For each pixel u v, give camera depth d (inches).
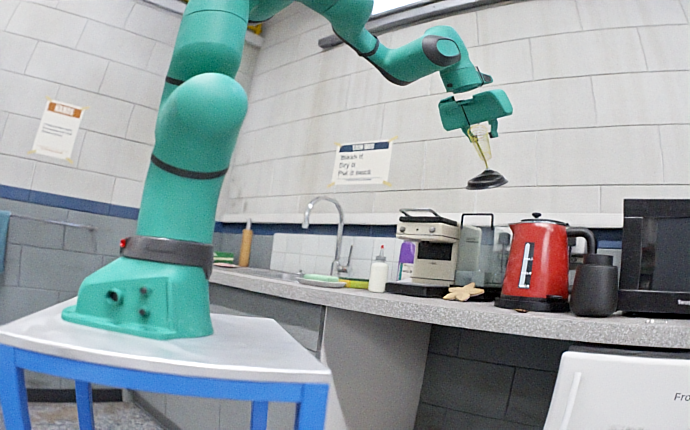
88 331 17.28
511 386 49.32
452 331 56.51
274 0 25.04
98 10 67.99
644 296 26.98
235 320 28.43
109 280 19.52
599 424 22.38
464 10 63.07
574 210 48.37
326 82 81.78
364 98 74.40
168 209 20.80
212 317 28.30
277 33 97.50
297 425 17.14
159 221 20.73
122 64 74.69
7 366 12.90
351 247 66.64
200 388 15.70
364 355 47.77
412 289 42.34
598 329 24.33
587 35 48.69
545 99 52.62
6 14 52.36
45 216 65.12
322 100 81.51
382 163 69.30
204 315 21.85
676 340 20.41
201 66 22.80
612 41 46.11
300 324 44.14
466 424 51.84
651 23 41.83
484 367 52.30
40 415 54.97
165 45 81.54
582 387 24.03
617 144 45.35
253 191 90.50
